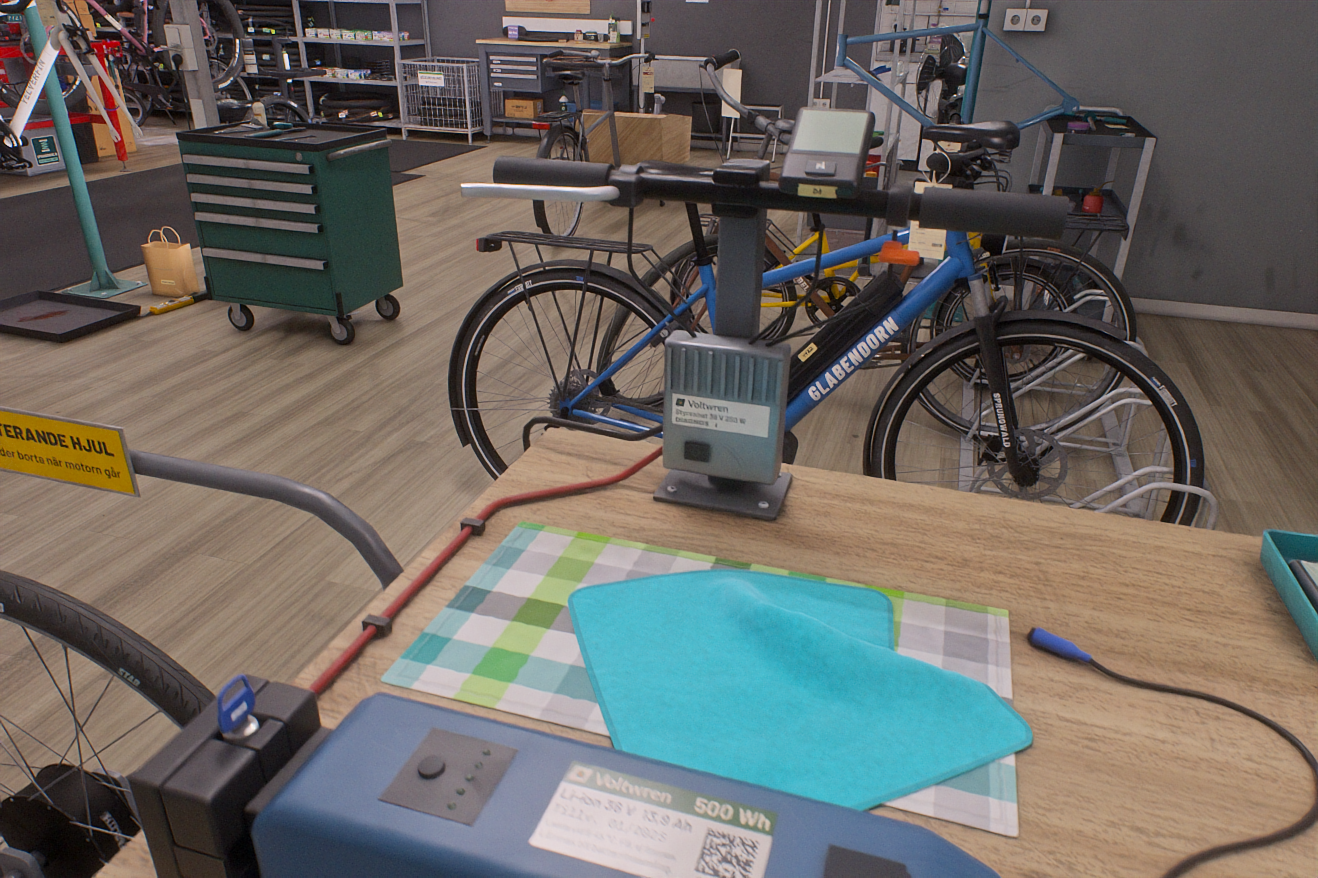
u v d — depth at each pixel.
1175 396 1.953
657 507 0.869
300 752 0.478
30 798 0.987
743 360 0.803
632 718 0.612
